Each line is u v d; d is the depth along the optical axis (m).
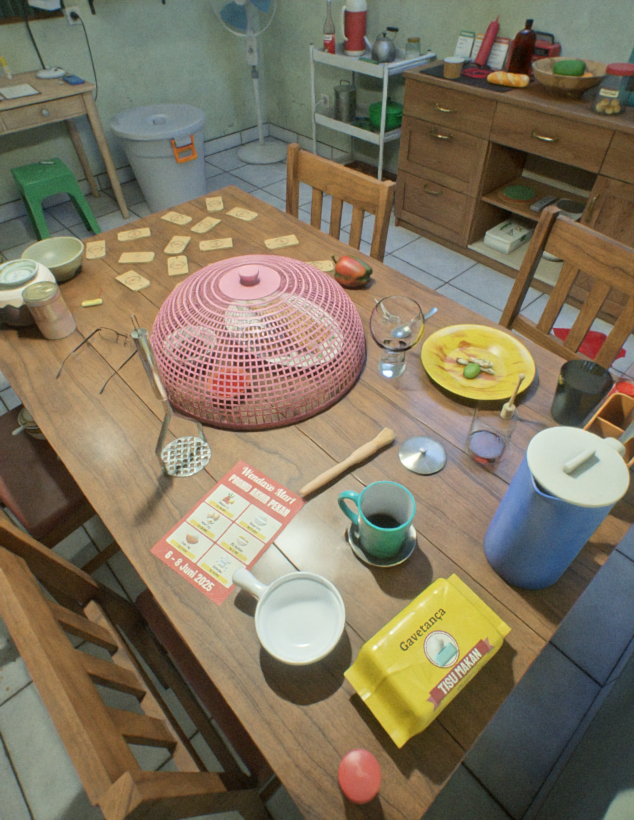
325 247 1.373
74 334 1.126
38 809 1.128
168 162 2.763
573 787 0.942
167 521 0.794
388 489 0.734
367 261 1.320
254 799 0.833
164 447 0.898
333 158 3.656
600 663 1.318
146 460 0.878
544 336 1.336
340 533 0.776
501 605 0.695
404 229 2.951
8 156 2.924
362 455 0.855
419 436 0.901
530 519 0.607
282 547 0.761
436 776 0.564
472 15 2.434
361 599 0.704
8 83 2.596
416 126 2.491
